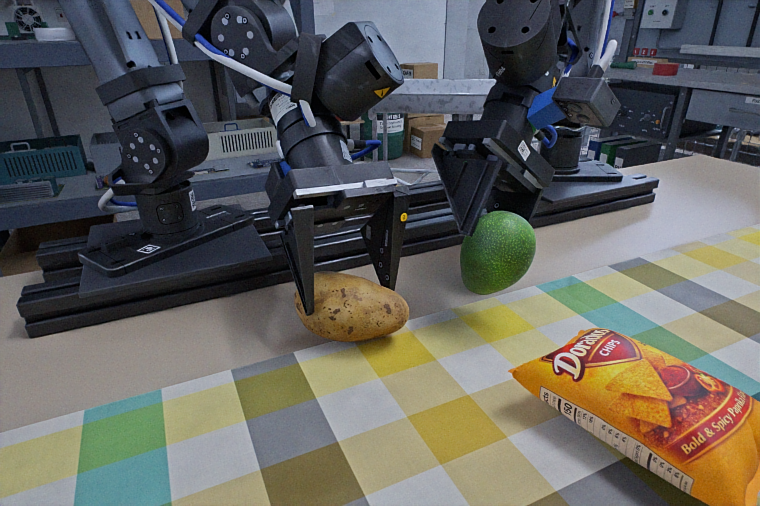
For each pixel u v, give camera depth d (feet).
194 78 12.515
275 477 1.071
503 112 1.518
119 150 5.802
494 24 1.344
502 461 1.104
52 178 5.084
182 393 1.315
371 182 1.374
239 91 1.400
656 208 2.550
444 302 1.728
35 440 1.172
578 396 1.084
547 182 1.583
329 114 1.448
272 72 1.360
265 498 1.024
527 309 1.676
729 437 0.918
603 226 2.338
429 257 2.054
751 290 1.777
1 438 1.179
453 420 1.218
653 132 7.241
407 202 1.448
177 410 1.258
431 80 9.134
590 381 1.073
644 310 1.664
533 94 1.509
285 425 1.208
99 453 1.135
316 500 1.019
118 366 1.425
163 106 1.572
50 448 1.150
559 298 1.740
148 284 1.591
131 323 1.627
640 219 2.414
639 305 1.693
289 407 1.264
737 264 1.963
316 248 1.858
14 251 6.067
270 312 1.680
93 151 5.698
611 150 8.199
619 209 2.536
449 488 1.042
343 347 1.492
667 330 1.557
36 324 1.539
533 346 1.488
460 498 1.020
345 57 1.312
